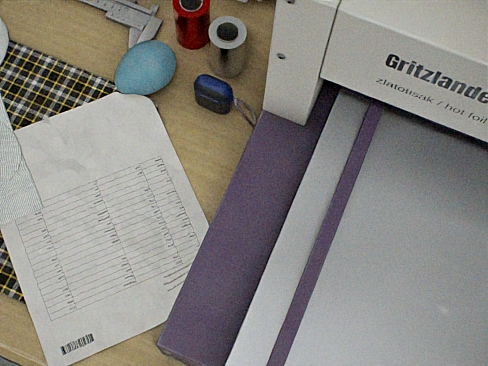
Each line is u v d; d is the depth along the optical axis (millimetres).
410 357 633
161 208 784
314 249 655
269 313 643
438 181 693
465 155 704
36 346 728
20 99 822
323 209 679
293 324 630
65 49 850
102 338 732
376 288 654
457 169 698
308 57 609
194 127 820
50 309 738
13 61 839
